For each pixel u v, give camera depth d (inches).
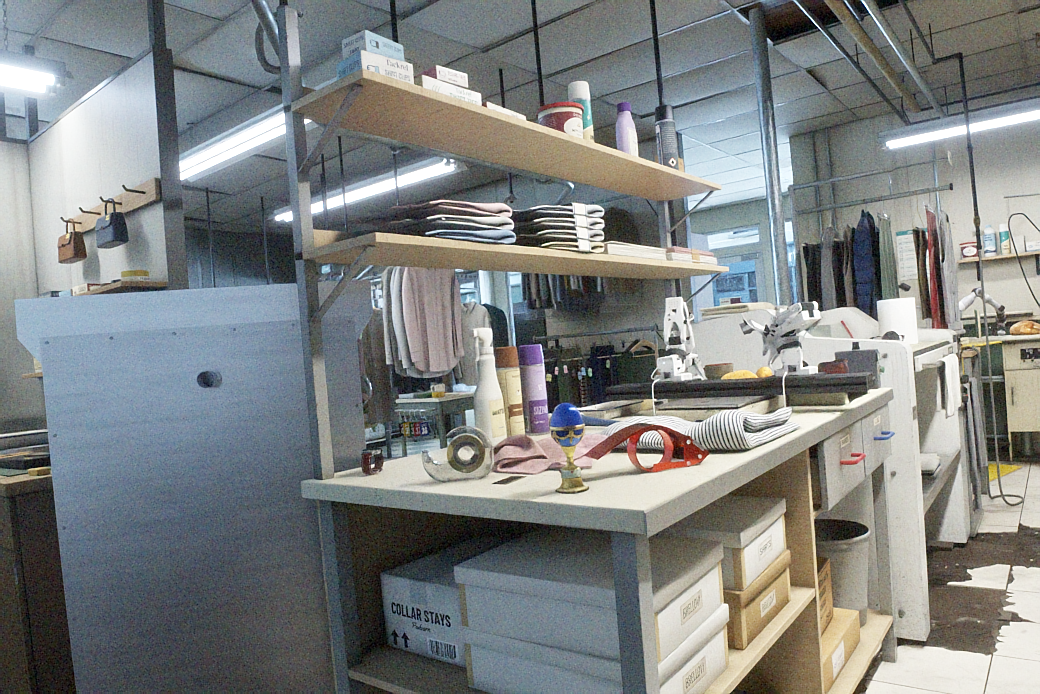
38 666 82.16
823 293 151.91
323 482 54.96
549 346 252.92
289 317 63.80
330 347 64.83
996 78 198.27
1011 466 191.04
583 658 44.51
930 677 84.89
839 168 237.20
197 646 60.89
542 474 50.66
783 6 151.16
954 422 130.25
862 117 229.81
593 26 145.49
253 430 62.69
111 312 59.42
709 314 116.11
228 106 174.52
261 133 167.17
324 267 245.19
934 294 140.94
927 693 81.28
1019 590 108.16
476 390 67.81
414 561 62.32
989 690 80.22
